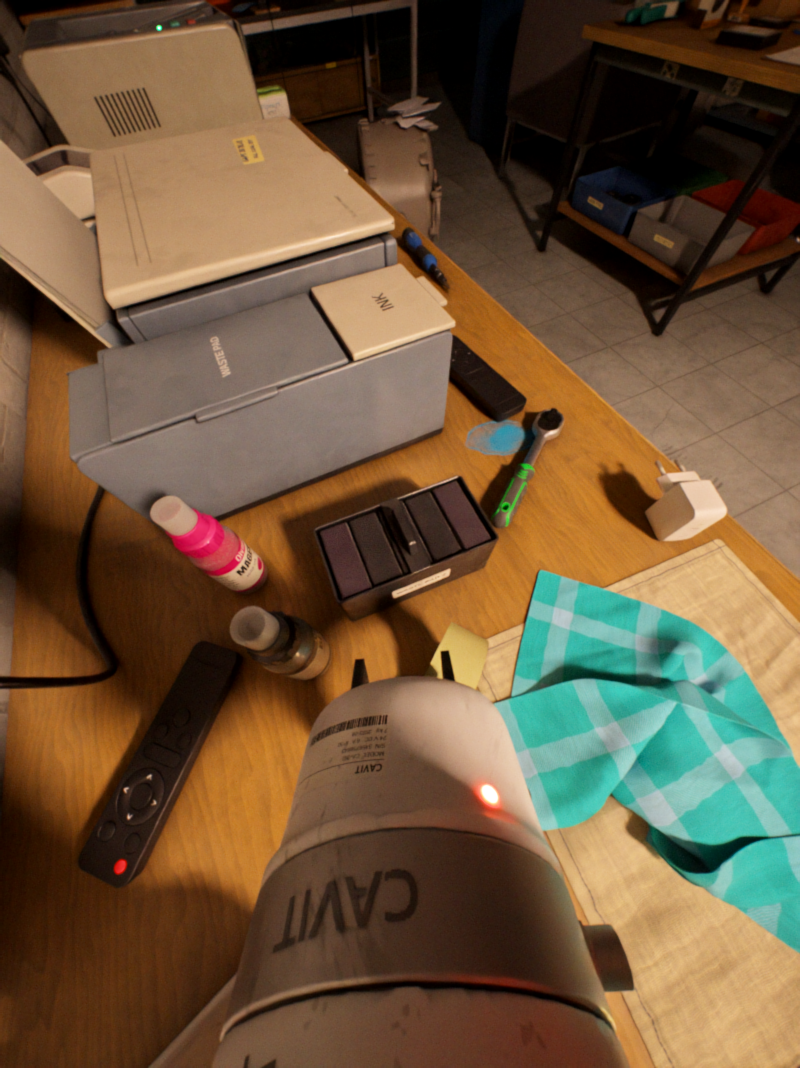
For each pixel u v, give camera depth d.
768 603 0.285
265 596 0.310
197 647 0.275
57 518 0.360
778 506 1.167
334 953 0.056
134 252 0.276
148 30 0.570
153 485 0.275
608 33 1.289
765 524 1.139
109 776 0.252
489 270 1.920
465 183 2.452
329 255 0.293
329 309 0.285
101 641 0.293
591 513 0.333
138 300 0.262
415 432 0.360
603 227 1.682
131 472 0.257
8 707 0.278
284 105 0.892
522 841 0.074
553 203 1.792
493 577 0.308
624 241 1.614
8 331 0.489
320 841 0.073
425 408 0.337
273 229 0.287
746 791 0.219
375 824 0.072
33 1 1.315
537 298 1.778
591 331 1.636
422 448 0.380
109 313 0.334
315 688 0.273
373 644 0.286
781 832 0.211
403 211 1.651
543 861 0.074
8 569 0.341
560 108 1.917
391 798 0.086
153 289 0.260
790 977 0.192
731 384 1.435
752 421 1.340
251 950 0.066
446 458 0.372
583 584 0.299
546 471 0.358
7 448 0.401
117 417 0.241
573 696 0.250
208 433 0.258
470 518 0.273
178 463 0.268
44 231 0.309
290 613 0.302
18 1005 0.202
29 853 0.234
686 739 0.231
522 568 0.310
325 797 0.092
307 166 0.349
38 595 0.321
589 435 0.377
